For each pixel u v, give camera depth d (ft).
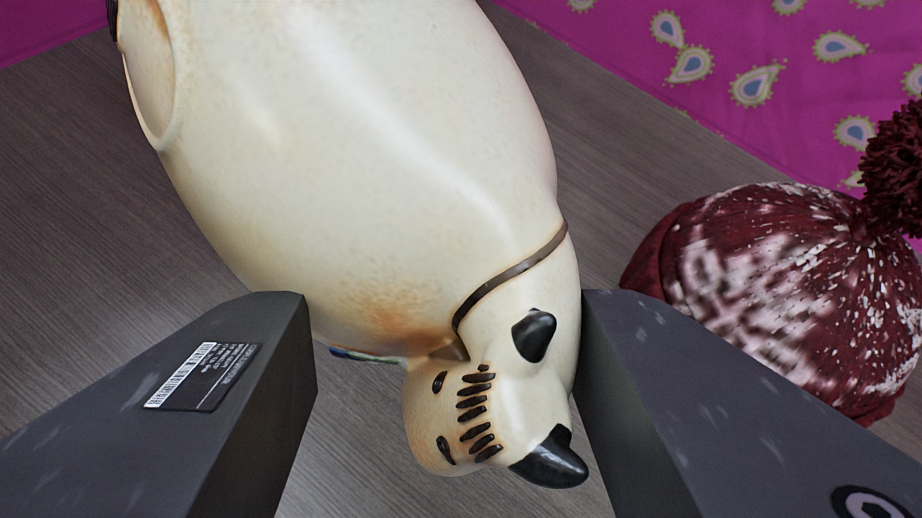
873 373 1.092
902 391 1.244
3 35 1.527
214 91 0.304
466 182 0.312
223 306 0.335
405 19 0.317
